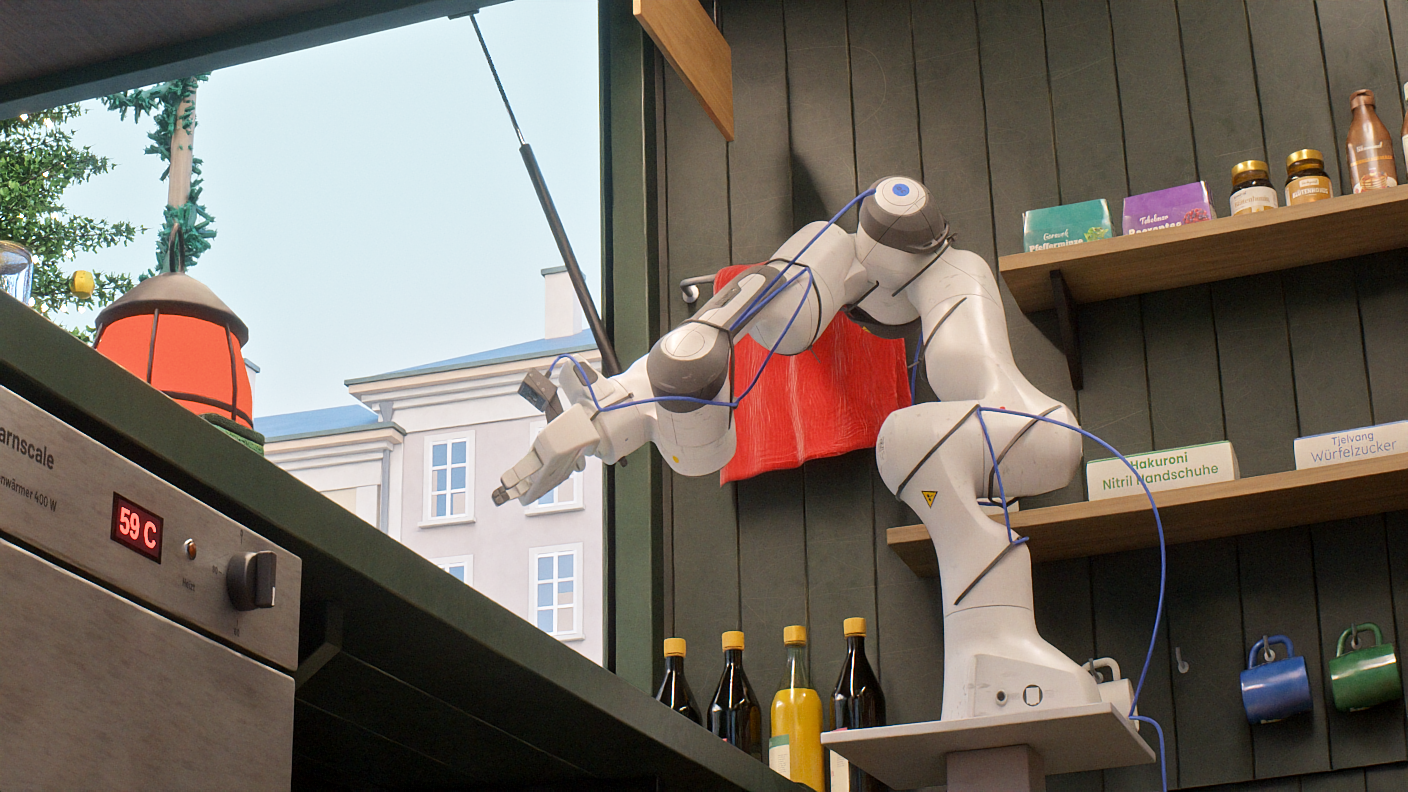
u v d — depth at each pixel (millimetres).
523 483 2785
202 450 1477
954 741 2444
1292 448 3095
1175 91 3394
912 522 3328
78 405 1352
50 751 1248
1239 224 3086
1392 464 2833
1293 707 2893
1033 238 3285
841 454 3425
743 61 3778
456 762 2313
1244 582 3054
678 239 3704
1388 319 3099
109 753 1302
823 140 3651
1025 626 2531
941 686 3206
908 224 2847
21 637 1243
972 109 3547
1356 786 2877
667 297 3686
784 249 2905
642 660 3395
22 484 1271
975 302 2787
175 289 1780
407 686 1993
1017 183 3462
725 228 3672
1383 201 2996
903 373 3414
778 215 3636
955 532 2595
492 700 2034
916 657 3241
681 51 3350
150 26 4112
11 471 1263
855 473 3402
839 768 3092
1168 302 3271
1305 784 2913
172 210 10795
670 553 3506
